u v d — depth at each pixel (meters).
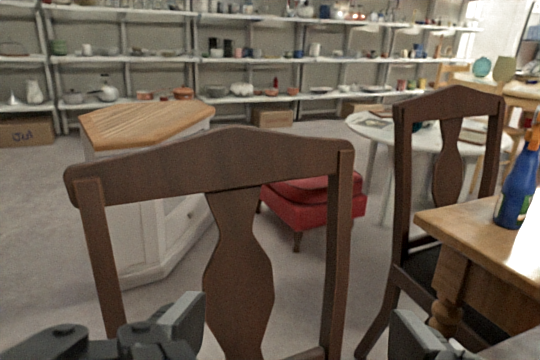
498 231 0.705
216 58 3.662
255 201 0.598
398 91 4.843
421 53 4.864
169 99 3.698
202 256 1.890
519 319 0.654
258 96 4.104
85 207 0.476
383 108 4.775
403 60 4.605
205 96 3.939
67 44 3.391
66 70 3.465
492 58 6.249
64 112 3.501
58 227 2.074
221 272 0.596
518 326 0.657
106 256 0.498
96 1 3.101
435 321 0.825
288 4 3.960
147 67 3.753
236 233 0.595
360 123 2.233
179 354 0.081
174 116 1.767
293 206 1.833
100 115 1.710
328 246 0.687
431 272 1.029
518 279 0.586
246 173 0.570
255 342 0.650
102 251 0.495
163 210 1.667
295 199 1.827
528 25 5.862
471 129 2.186
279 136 0.582
